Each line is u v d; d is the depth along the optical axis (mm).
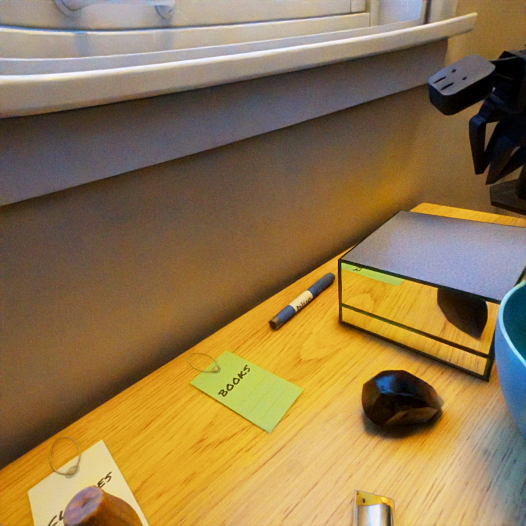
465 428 310
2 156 268
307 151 493
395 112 602
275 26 483
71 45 345
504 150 417
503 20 738
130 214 355
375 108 563
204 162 391
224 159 407
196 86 319
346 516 264
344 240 623
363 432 317
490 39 733
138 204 357
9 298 310
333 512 267
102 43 360
